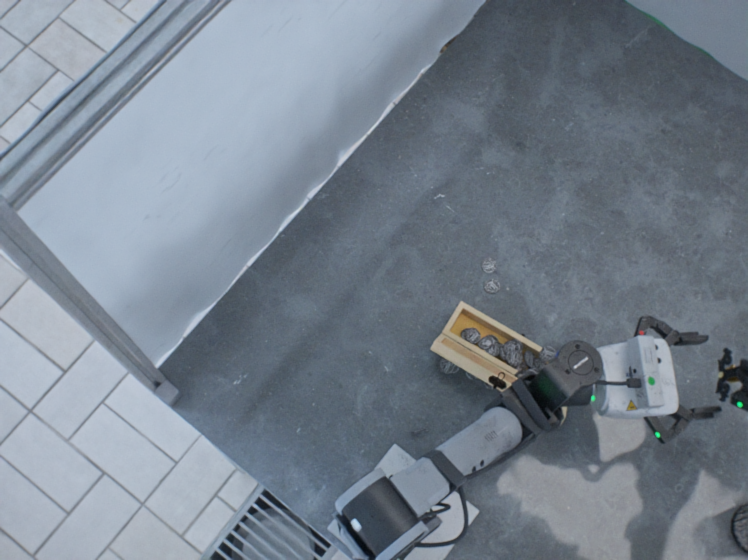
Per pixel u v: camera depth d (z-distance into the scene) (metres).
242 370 1.471
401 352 1.485
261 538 2.372
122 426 2.349
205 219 1.268
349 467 1.425
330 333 1.493
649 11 1.690
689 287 1.529
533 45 1.671
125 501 2.290
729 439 1.450
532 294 1.520
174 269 1.298
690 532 1.404
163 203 1.133
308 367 1.474
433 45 1.598
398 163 1.591
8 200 0.808
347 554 1.385
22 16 2.726
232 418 1.446
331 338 1.490
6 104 2.633
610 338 1.499
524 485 1.422
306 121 1.355
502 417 1.150
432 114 1.622
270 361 1.476
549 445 1.442
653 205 1.575
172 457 2.327
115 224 1.073
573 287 1.525
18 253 0.874
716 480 1.430
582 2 1.702
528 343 1.460
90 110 0.832
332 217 1.557
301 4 1.105
